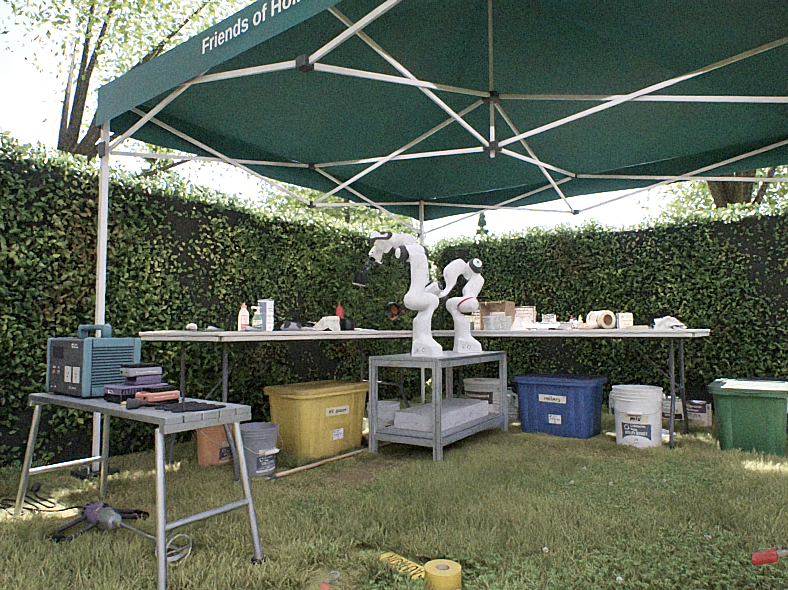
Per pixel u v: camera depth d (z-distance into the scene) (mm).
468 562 1600
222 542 1783
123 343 2006
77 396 1983
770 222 4102
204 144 3334
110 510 1936
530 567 1568
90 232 3021
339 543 1743
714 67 2440
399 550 1739
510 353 5311
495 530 1818
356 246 4909
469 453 2940
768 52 2578
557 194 4464
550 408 3689
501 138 4158
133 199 3265
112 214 3145
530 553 1696
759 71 2810
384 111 3727
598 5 2713
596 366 4831
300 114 3476
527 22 3313
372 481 2501
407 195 5101
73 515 2127
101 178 2784
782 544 1725
